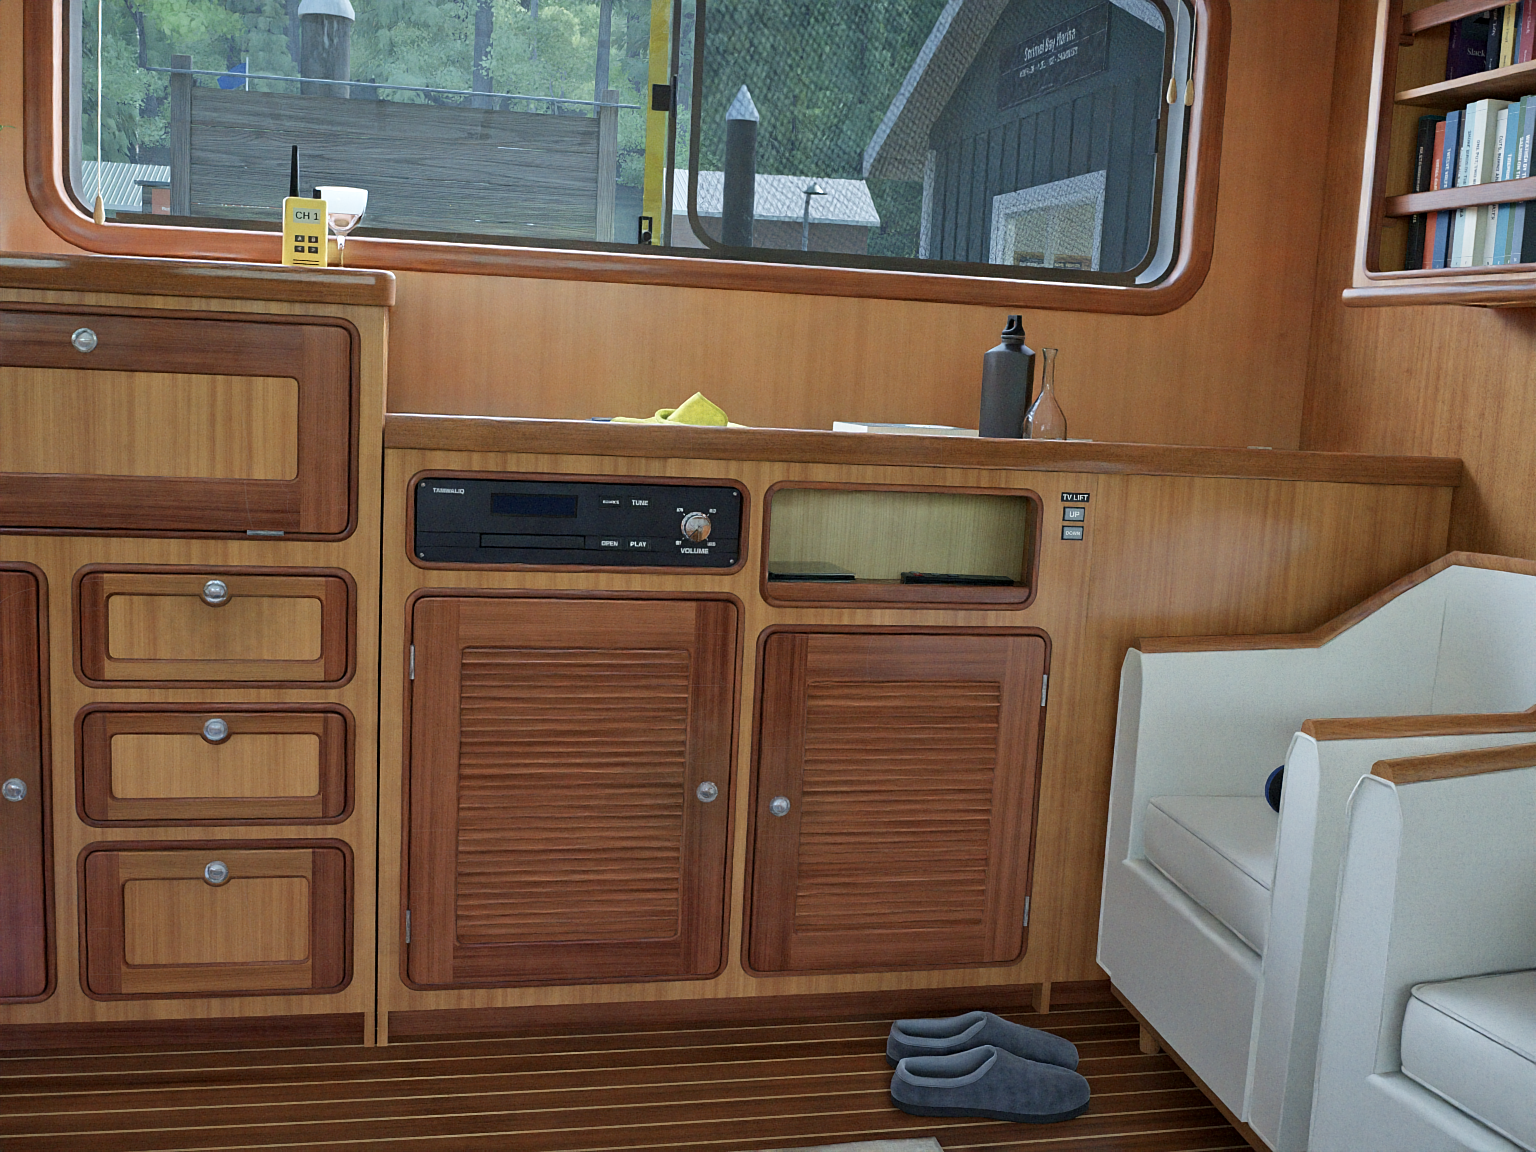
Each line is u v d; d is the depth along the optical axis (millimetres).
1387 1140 1533
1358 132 2657
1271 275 2765
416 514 2059
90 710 1993
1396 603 2240
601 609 2118
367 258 2404
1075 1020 2379
